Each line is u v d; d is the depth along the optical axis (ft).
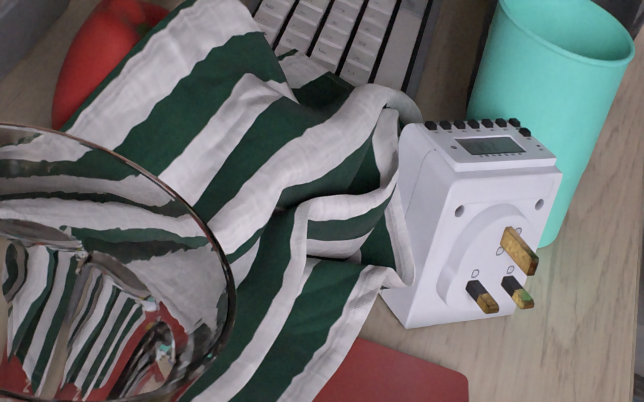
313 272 2.159
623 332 2.476
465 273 2.236
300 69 2.656
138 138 2.140
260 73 2.290
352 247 2.246
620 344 2.444
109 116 2.150
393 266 2.269
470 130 2.295
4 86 2.444
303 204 2.099
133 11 2.263
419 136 2.239
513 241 2.220
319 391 2.024
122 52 2.161
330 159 2.158
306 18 2.840
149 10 2.321
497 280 2.287
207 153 2.169
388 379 2.095
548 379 2.299
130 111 2.143
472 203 2.211
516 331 2.374
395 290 2.286
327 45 2.779
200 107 2.178
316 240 2.193
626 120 3.131
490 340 2.330
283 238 2.095
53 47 2.593
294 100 2.343
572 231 2.686
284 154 2.112
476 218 2.225
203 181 2.148
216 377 1.918
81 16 2.712
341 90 2.646
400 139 2.261
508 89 2.469
